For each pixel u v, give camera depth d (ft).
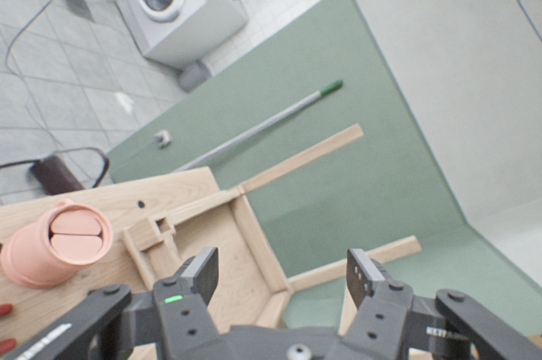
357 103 3.583
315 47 3.643
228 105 4.147
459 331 0.298
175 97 8.143
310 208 3.984
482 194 3.299
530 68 2.991
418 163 3.464
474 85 3.167
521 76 3.024
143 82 7.139
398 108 3.444
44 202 1.383
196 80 8.514
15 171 3.815
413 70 3.334
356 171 3.711
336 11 3.502
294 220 4.087
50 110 4.636
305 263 4.132
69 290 1.312
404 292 0.322
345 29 3.500
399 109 3.442
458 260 2.742
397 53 3.360
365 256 0.435
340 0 3.470
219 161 4.331
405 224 3.616
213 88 4.182
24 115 4.240
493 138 3.185
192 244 2.041
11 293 1.134
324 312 2.994
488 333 0.252
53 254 1.060
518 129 3.100
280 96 3.882
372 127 3.569
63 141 4.597
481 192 3.299
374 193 3.680
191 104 4.339
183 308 0.259
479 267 2.486
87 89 5.492
